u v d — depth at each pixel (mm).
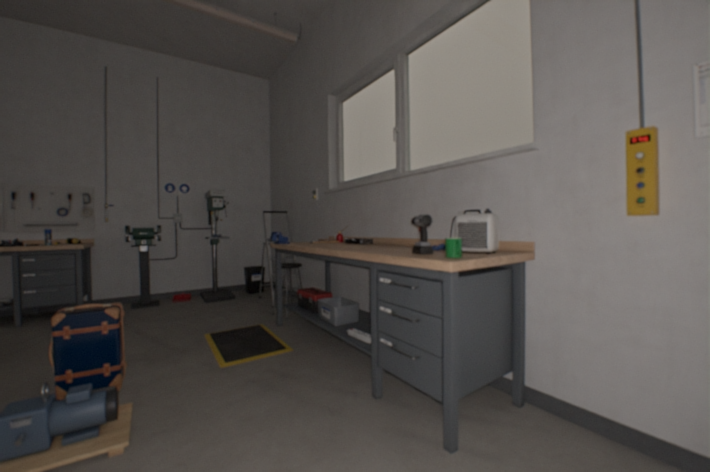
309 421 1629
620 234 1390
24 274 3254
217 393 1917
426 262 1420
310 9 3718
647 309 1311
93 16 3688
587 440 1421
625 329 1377
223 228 5089
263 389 1966
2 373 2143
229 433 1531
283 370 2234
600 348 1460
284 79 4878
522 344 1709
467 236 1703
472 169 2049
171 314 3752
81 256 3542
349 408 1746
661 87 1254
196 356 2489
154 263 4538
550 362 1654
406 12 2538
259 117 5419
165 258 4601
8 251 3180
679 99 1209
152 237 4224
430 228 2372
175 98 4680
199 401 1824
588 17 1467
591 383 1491
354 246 2513
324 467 1304
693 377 1187
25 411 1284
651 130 1238
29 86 3742
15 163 3681
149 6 3570
